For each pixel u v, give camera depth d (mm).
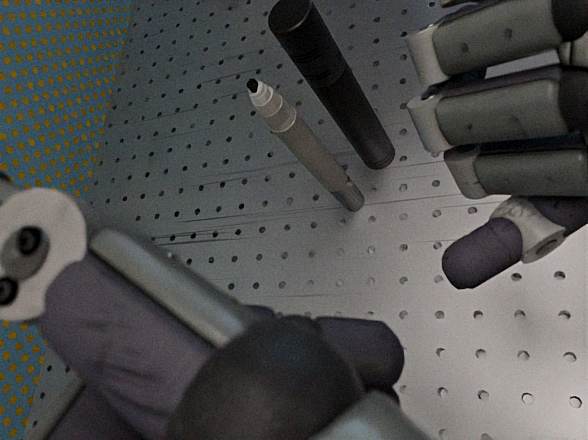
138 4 652
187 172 499
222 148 490
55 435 57
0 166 472
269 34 519
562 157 128
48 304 56
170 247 473
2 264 60
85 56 577
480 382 314
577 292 309
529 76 123
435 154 391
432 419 319
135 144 551
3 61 485
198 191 483
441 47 136
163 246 477
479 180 152
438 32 135
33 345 485
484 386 312
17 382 468
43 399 474
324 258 395
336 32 478
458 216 359
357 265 380
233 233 445
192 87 543
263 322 55
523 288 323
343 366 51
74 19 568
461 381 319
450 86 150
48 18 536
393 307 356
